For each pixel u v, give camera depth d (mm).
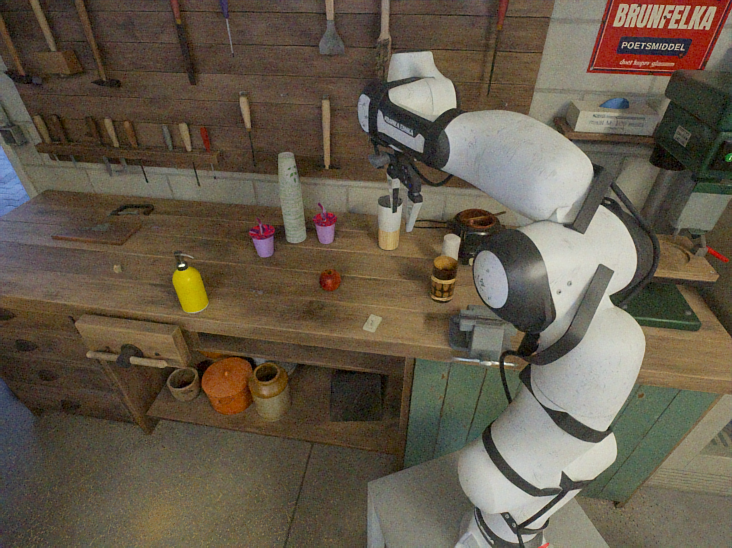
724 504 1624
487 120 526
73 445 1828
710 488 1588
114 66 1486
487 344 1040
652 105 1313
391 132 644
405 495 899
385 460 1778
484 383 1254
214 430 1890
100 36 1428
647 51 1224
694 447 1410
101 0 1356
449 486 914
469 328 1049
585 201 449
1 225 1659
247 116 1469
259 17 1316
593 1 1175
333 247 1530
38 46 1483
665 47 1211
